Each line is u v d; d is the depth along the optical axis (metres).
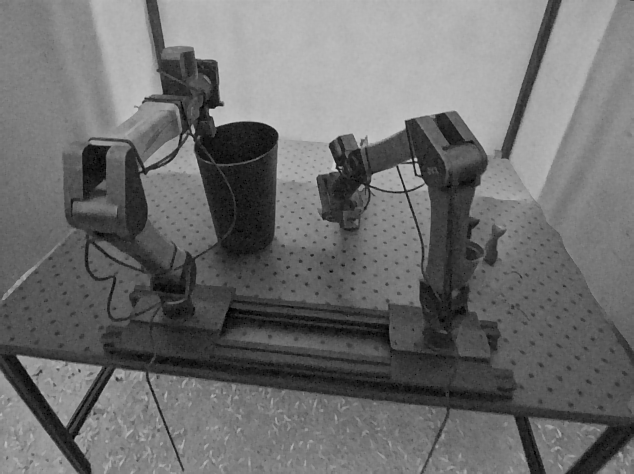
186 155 1.590
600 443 0.867
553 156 1.286
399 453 1.369
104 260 1.073
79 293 0.972
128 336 0.817
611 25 1.035
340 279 1.039
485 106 1.568
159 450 1.353
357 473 1.313
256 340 0.876
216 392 1.534
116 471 1.294
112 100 1.312
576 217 1.134
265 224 1.082
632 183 0.916
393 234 1.203
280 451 1.364
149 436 1.383
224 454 1.350
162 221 1.224
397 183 1.454
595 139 1.071
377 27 1.452
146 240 0.645
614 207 0.972
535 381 0.810
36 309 0.927
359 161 0.847
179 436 1.394
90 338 0.866
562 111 1.246
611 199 0.984
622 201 0.945
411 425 1.450
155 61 1.588
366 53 1.506
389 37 1.468
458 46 1.456
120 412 1.457
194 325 0.833
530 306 0.979
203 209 1.283
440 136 0.637
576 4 1.223
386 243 1.167
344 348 0.865
